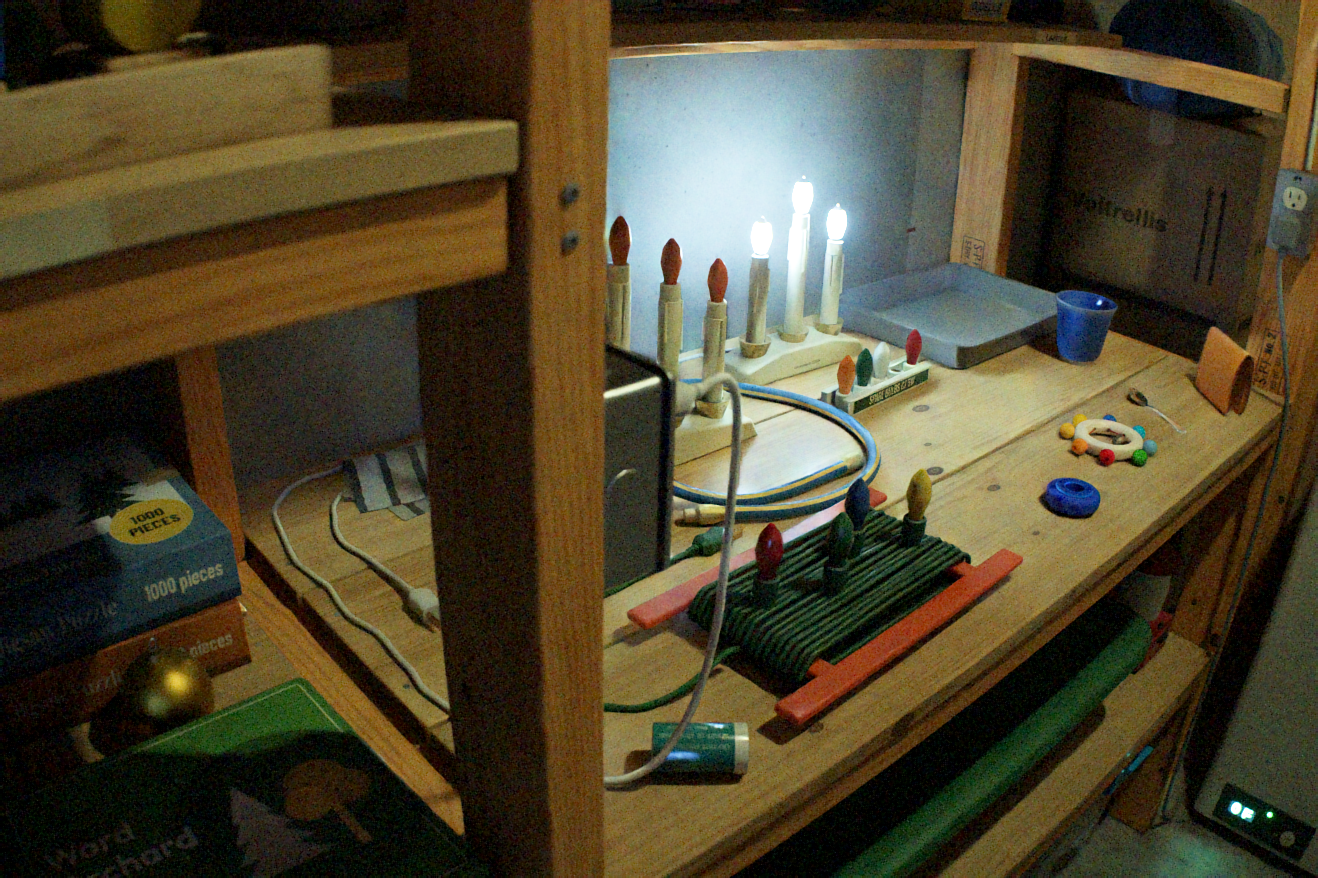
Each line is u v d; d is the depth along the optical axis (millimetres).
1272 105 1174
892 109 1462
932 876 1101
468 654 515
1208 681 1453
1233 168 1537
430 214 355
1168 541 1403
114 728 672
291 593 856
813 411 1195
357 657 774
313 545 908
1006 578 894
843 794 727
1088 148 1734
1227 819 1585
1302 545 1398
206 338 315
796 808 686
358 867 516
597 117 381
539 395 410
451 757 688
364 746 602
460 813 659
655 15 899
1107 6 1791
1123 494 1035
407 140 334
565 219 389
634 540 503
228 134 325
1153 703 1365
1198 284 1647
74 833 508
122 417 886
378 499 980
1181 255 1657
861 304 1479
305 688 646
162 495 755
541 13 349
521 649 470
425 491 991
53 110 281
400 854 527
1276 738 1491
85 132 291
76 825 514
